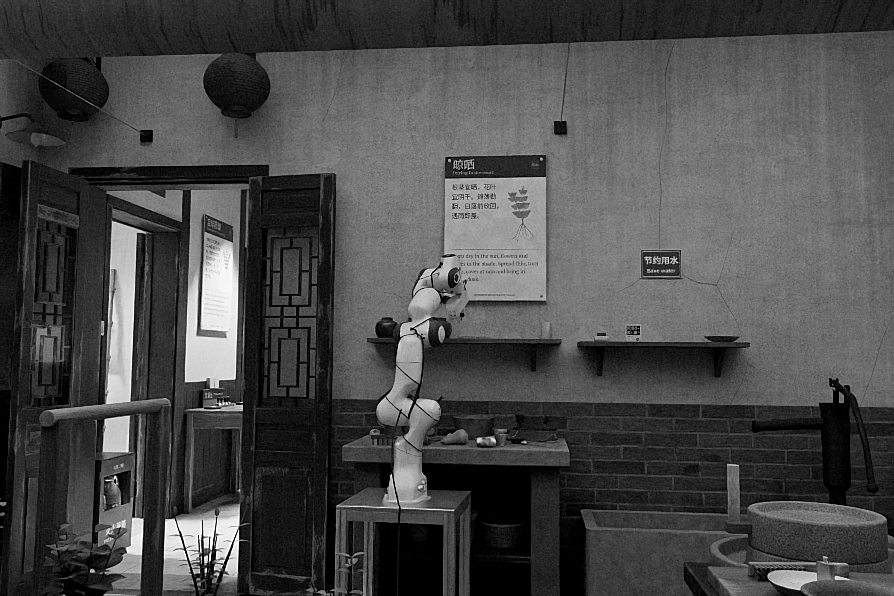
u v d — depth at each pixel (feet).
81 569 5.877
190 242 20.190
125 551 5.855
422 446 10.504
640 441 12.706
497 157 13.190
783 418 12.504
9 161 13.306
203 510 20.163
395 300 13.286
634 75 13.145
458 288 12.115
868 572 5.870
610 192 13.044
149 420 8.215
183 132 13.897
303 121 13.684
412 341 10.533
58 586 5.781
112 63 14.130
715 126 12.945
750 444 12.528
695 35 0.710
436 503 10.070
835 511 6.646
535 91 13.299
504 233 13.084
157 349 19.325
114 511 15.090
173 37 0.744
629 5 0.689
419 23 0.713
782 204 12.744
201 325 20.637
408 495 10.047
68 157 14.086
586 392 12.847
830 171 12.705
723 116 12.944
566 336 12.947
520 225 13.066
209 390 21.171
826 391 12.465
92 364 14.338
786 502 6.791
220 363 22.110
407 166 13.434
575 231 13.057
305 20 0.720
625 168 13.047
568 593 12.653
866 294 12.510
